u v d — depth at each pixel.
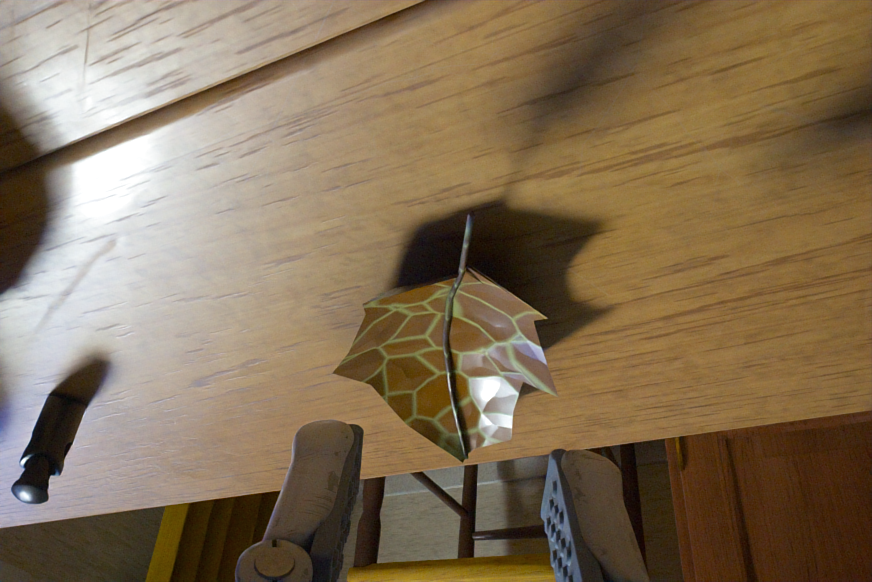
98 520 1.660
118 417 0.271
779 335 0.199
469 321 0.207
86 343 0.238
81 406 0.264
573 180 0.168
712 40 0.140
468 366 0.221
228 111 0.164
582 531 0.140
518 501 1.802
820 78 0.143
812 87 0.145
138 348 0.237
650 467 1.706
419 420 0.235
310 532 0.134
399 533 1.897
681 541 1.157
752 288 0.187
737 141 0.156
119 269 0.209
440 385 0.228
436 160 0.168
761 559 1.079
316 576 0.131
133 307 0.221
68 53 0.158
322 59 0.153
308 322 0.217
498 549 1.755
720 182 0.164
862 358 0.203
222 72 0.157
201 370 0.242
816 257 0.177
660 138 0.157
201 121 0.167
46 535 1.551
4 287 0.221
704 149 0.158
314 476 0.147
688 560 1.137
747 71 0.144
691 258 0.182
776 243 0.175
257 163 0.174
